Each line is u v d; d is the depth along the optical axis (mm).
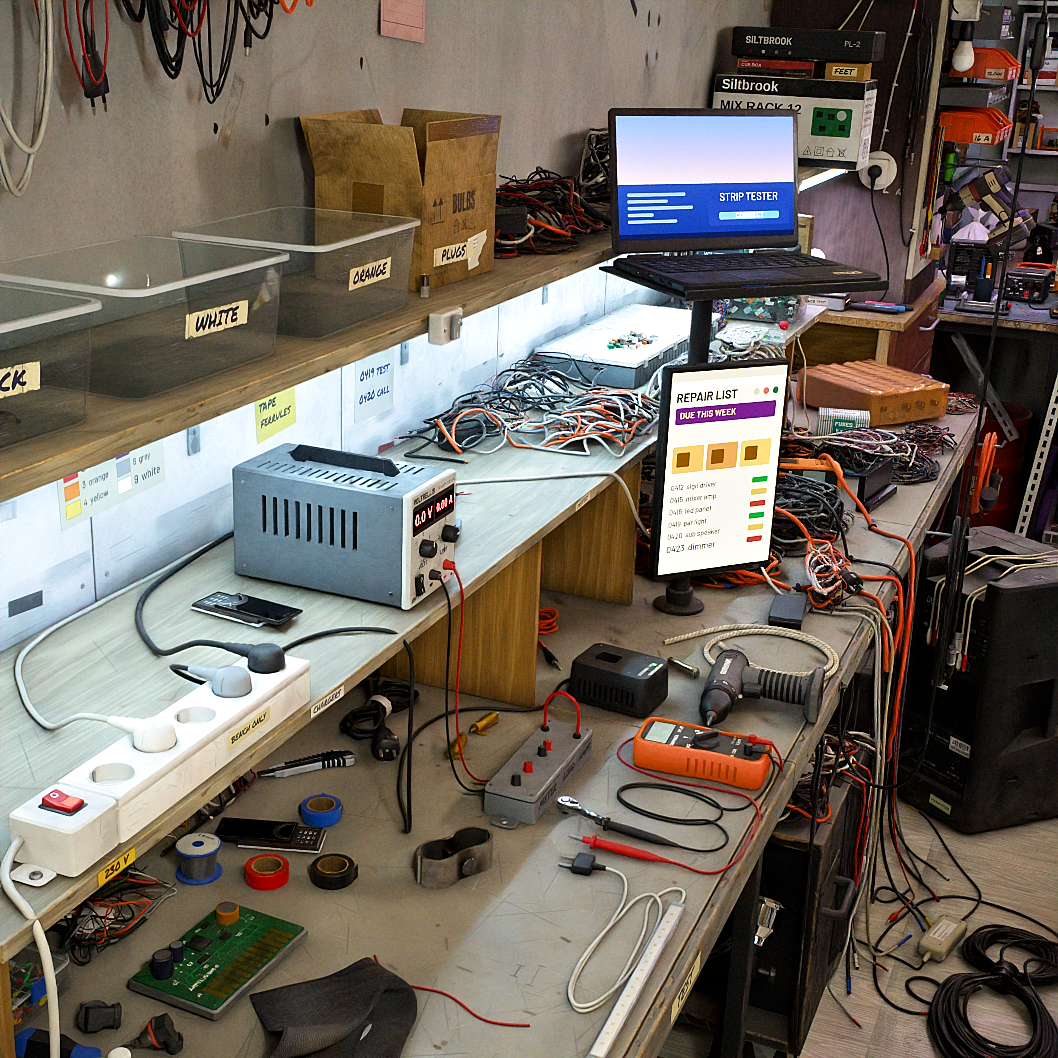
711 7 3782
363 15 2201
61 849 1257
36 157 1615
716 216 2464
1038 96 6816
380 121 2206
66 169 1662
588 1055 1519
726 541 2552
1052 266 5764
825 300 4320
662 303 3783
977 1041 2794
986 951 3099
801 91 3775
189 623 1775
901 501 3312
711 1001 2716
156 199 1818
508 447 2526
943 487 3432
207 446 1990
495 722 2215
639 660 2293
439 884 1800
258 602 1801
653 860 1874
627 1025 1578
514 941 1709
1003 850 3475
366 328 1789
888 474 3329
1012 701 3451
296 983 1620
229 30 1901
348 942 1696
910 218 4332
